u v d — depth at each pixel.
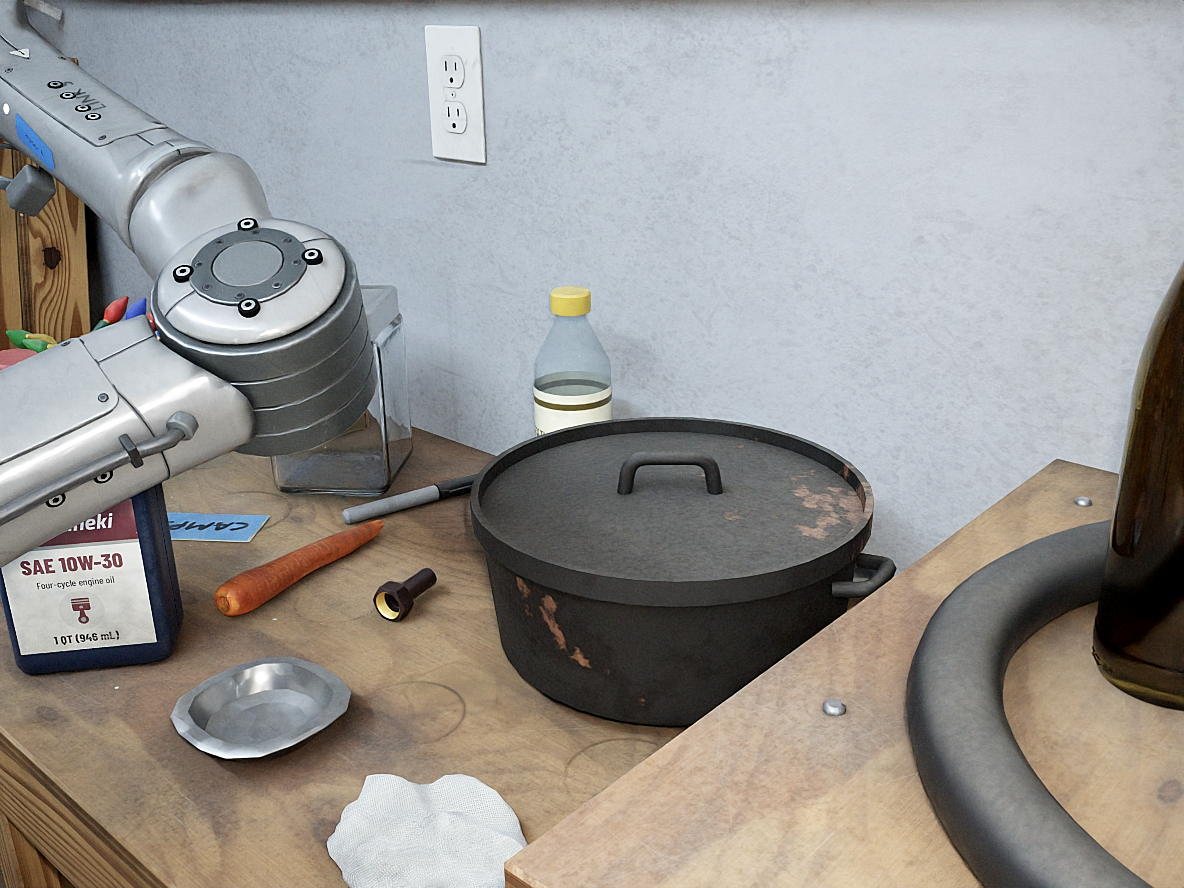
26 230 1.495
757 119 0.842
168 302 0.517
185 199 0.585
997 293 0.758
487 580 0.912
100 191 0.614
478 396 1.145
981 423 0.792
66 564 0.765
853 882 0.409
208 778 0.691
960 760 0.417
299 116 1.211
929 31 0.738
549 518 0.744
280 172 1.263
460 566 0.935
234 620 0.861
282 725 0.732
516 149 1.013
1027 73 0.705
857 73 0.779
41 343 1.245
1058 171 0.709
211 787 0.683
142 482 0.516
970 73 0.728
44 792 0.741
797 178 0.833
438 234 1.116
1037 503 0.697
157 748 0.718
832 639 0.558
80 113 0.638
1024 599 0.529
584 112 0.949
